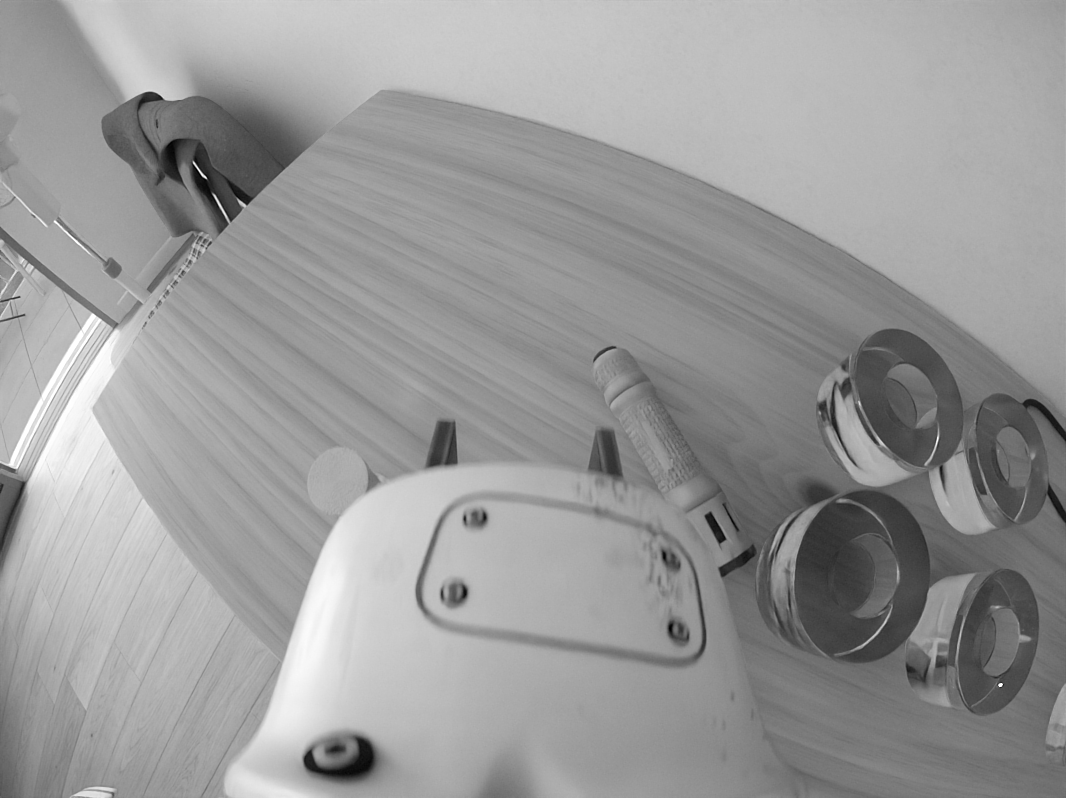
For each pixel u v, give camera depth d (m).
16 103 0.417
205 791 0.732
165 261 1.475
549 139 0.368
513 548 0.056
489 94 0.379
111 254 1.225
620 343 0.284
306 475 0.260
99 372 1.298
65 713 0.759
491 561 0.054
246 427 0.275
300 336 0.300
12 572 0.960
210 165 0.524
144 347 0.311
